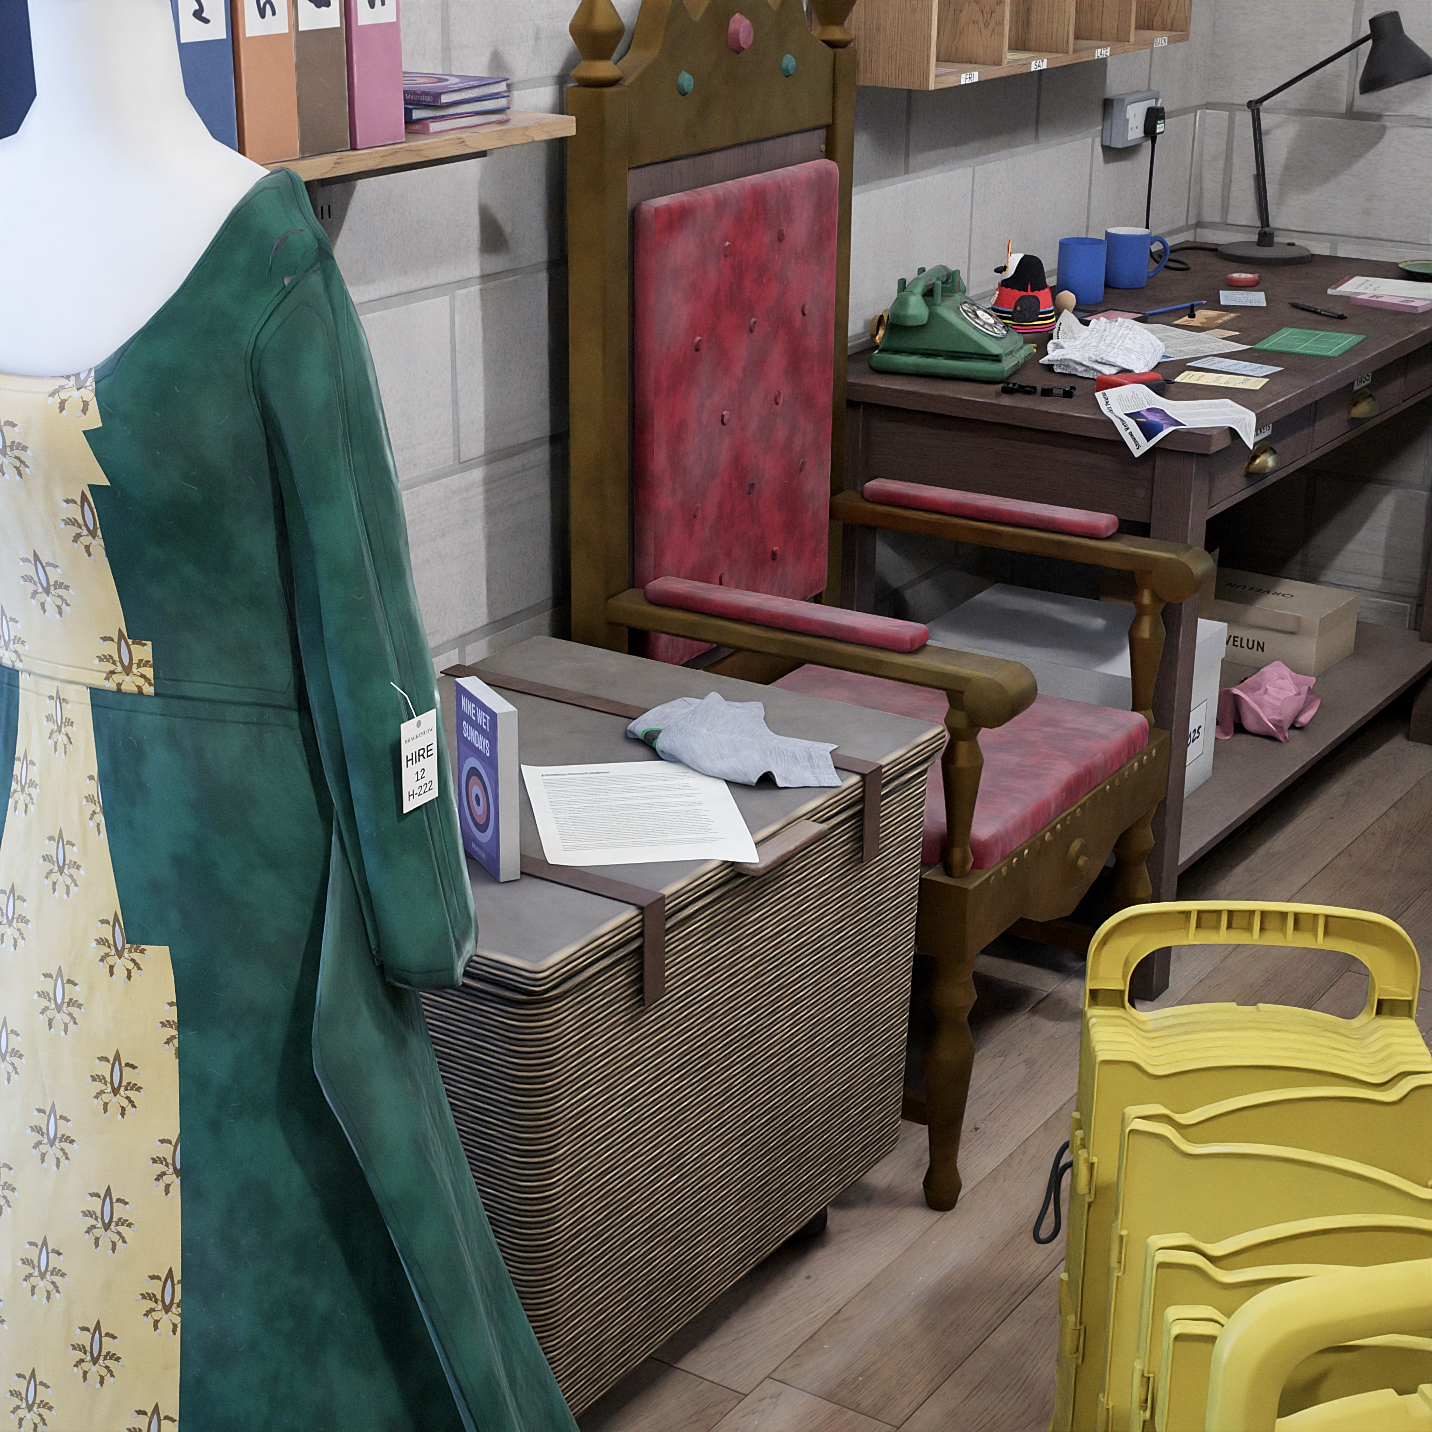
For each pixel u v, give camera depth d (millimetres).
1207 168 4943
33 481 1840
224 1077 1965
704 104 3229
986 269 4271
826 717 2989
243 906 1935
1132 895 3634
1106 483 3642
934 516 3617
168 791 1917
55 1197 2019
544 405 3298
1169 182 4832
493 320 3173
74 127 1834
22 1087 2023
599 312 3115
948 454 3769
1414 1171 2155
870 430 3831
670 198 3168
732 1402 2873
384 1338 2030
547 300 3259
